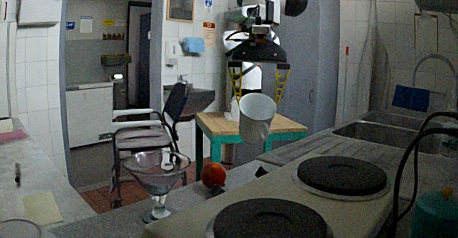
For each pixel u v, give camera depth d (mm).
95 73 4333
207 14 3249
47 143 2142
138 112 2596
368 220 393
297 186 524
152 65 2922
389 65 2315
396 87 2241
